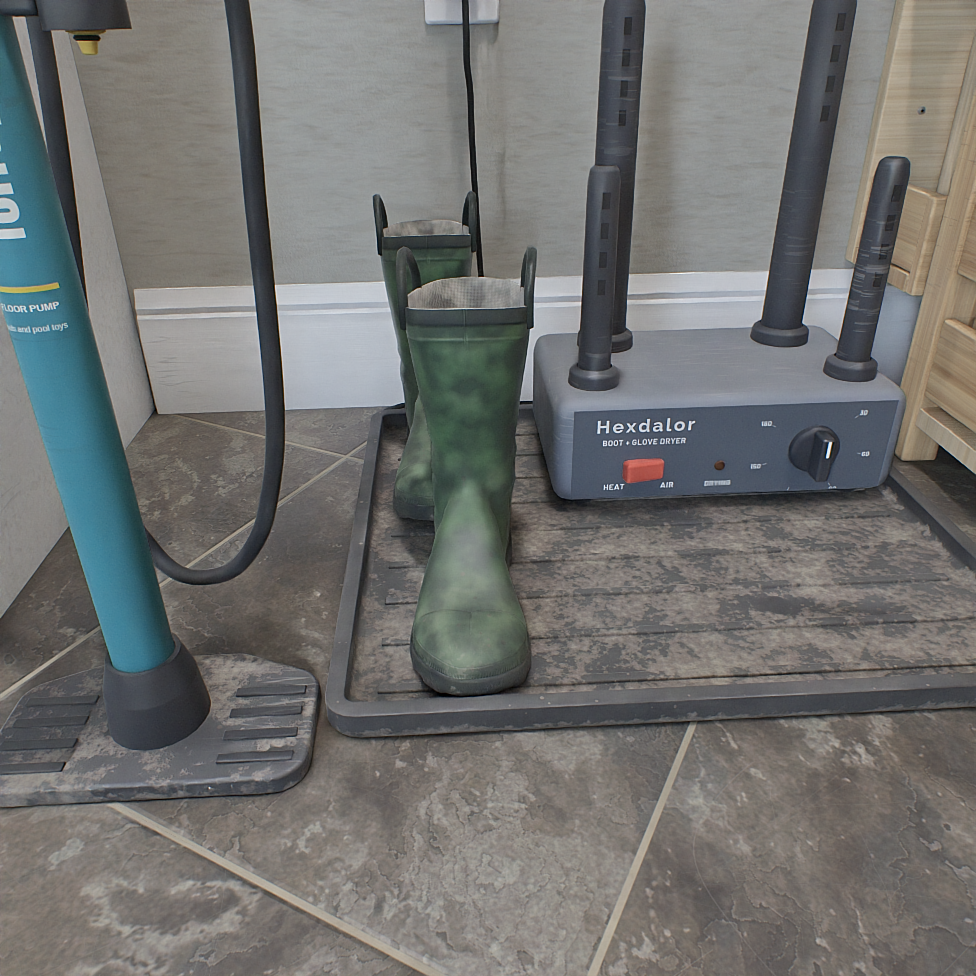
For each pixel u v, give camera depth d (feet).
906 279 2.571
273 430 1.429
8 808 1.511
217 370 3.003
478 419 1.791
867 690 1.643
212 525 2.371
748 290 2.973
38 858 1.418
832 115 2.241
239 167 2.718
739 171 2.805
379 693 1.731
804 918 1.300
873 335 2.246
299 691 1.694
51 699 1.685
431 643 1.693
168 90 2.597
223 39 2.536
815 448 2.221
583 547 2.209
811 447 2.247
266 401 1.404
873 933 1.277
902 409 2.245
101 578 1.421
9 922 1.316
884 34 2.623
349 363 3.016
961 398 2.338
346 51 2.569
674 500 2.420
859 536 2.235
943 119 2.695
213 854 1.419
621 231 2.360
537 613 1.963
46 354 1.222
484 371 1.727
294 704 1.669
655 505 2.397
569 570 2.117
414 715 1.611
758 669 1.770
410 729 1.629
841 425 2.250
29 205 1.131
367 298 2.923
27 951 1.274
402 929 1.295
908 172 2.044
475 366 1.716
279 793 1.531
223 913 1.324
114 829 1.467
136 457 2.761
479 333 1.680
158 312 2.904
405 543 2.241
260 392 3.053
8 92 1.071
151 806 1.510
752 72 2.657
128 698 1.525
